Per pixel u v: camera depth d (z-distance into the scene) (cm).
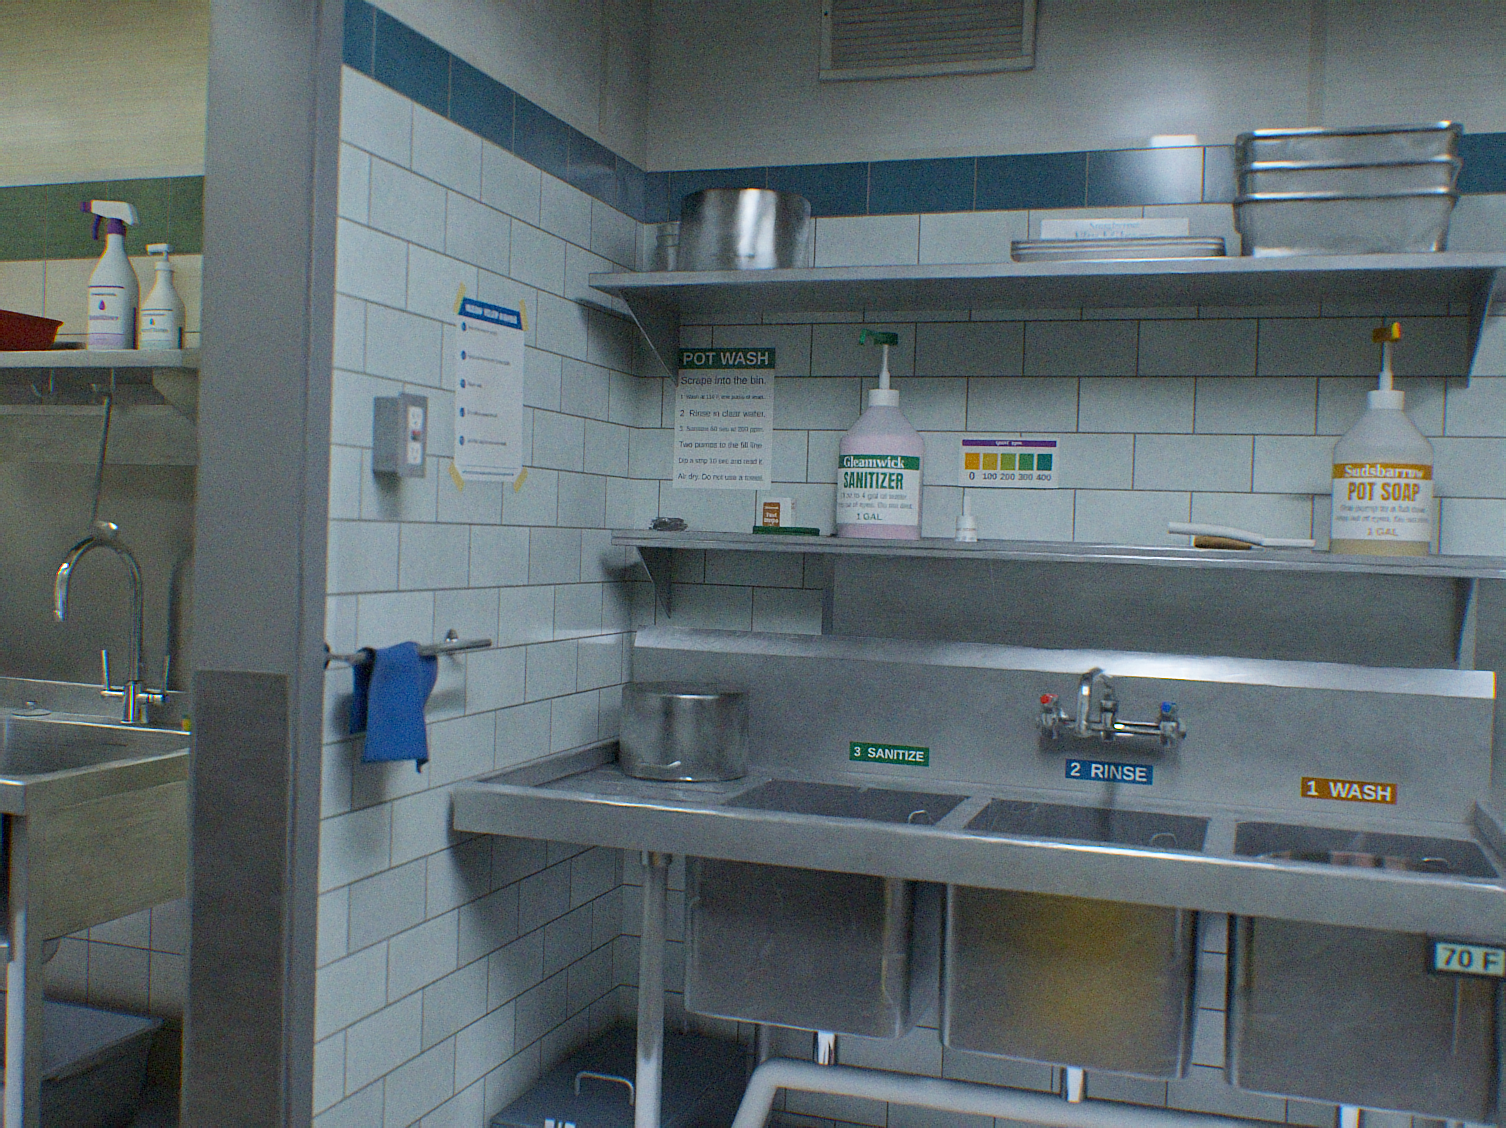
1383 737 246.1
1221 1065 257.6
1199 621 258.3
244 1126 192.9
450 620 227.0
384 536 209.0
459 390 226.6
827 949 215.9
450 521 225.9
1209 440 257.5
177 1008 286.8
